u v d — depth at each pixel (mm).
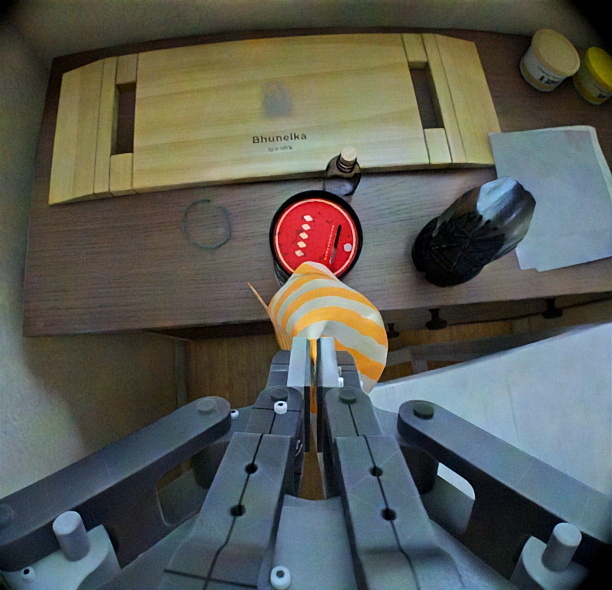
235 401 1159
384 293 410
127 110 446
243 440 69
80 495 60
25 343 440
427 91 456
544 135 426
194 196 426
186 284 408
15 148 430
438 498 82
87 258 412
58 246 414
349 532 53
